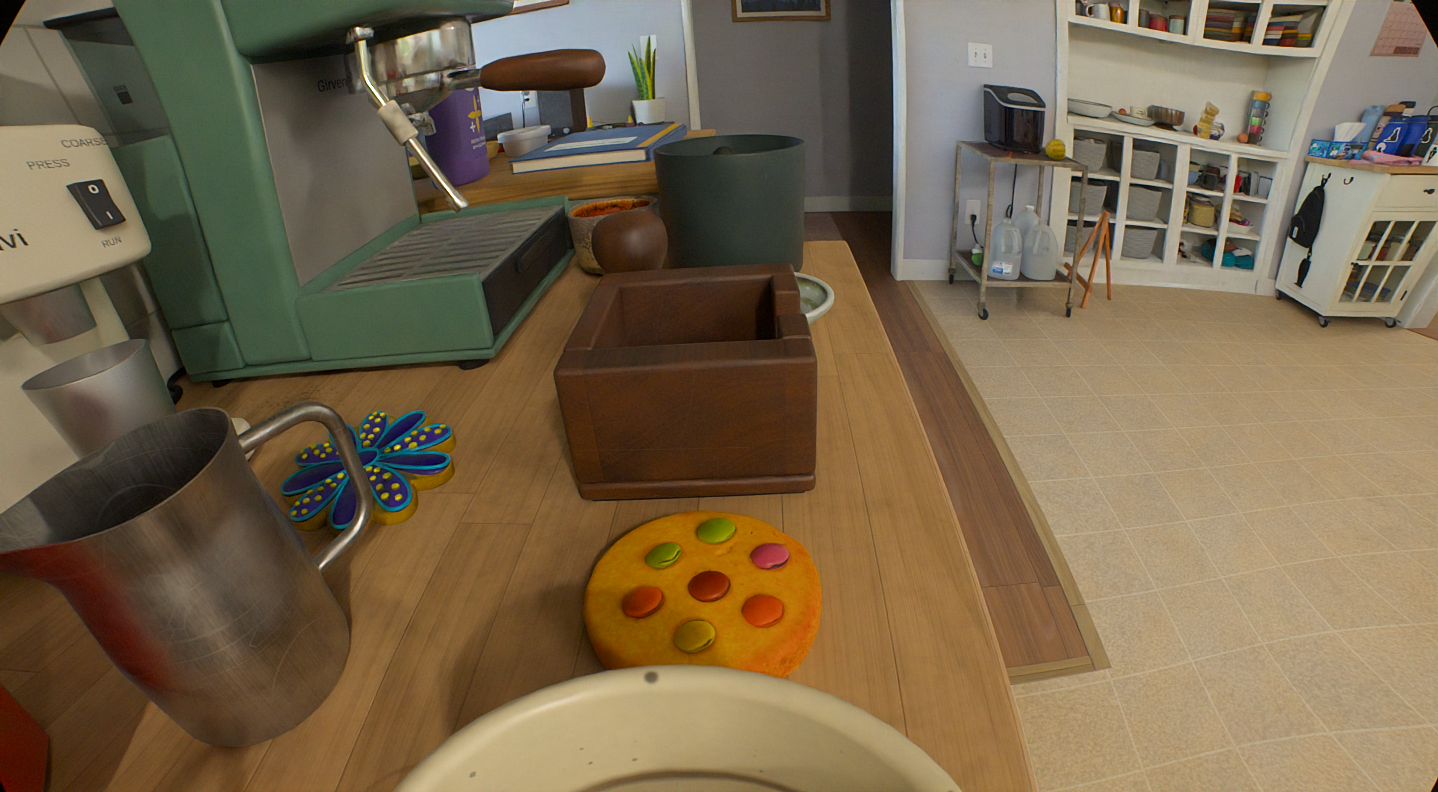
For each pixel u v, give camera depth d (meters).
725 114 3.943
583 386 0.243
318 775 0.156
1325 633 1.049
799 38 3.652
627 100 2.658
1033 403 2.022
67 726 0.164
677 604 0.203
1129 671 1.099
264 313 0.370
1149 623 1.194
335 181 0.401
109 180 0.224
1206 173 2.650
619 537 0.257
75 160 0.209
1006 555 1.447
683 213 0.455
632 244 0.351
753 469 0.263
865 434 0.310
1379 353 2.214
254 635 0.154
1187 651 1.102
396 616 0.220
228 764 0.155
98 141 0.218
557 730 0.089
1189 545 1.375
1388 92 2.260
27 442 0.227
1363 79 2.240
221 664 0.145
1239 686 0.991
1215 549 1.343
